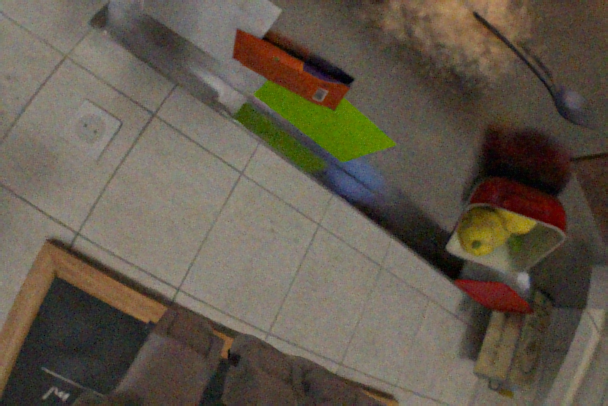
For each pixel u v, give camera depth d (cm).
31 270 47.6
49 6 52.2
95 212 55.9
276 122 72.1
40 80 51.7
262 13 47.0
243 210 69.5
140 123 60.7
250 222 70.0
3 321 46.2
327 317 77.0
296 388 7.2
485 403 96.8
